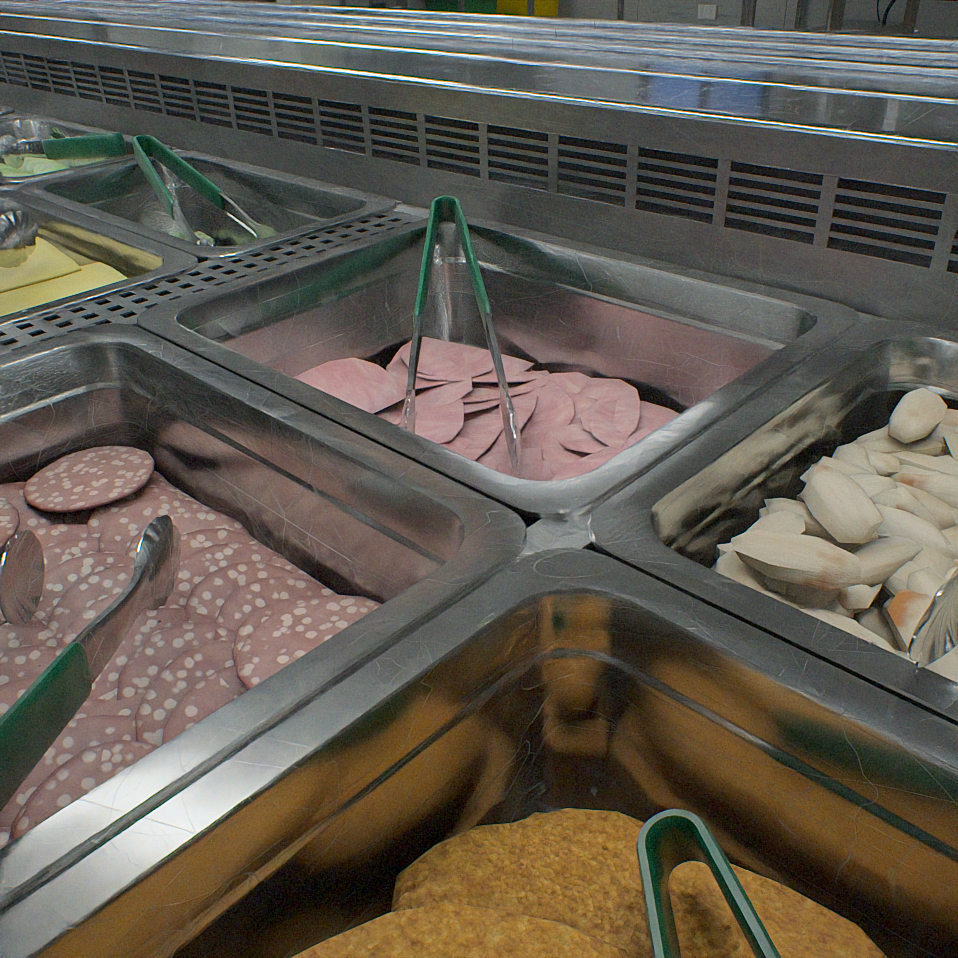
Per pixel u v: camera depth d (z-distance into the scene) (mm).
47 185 807
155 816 232
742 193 546
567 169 602
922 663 267
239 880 242
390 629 289
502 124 623
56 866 222
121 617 327
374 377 583
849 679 263
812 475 375
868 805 258
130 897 218
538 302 634
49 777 316
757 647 276
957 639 281
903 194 482
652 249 580
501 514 342
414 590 305
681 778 305
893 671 265
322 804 257
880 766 251
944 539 355
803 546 332
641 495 349
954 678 293
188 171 829
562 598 305
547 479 505
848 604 338
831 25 2491
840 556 328
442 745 288
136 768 246
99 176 843
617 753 323
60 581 413
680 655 289
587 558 317
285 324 592
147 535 370
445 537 354
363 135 727
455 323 692
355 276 623
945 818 243
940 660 300
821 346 457
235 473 456
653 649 297
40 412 496
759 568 335
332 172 773
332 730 255
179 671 358
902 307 485
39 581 401
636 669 305
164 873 223
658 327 572
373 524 386
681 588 303
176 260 612
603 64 682
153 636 375
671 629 288
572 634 312
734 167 543
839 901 275
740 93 561
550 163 608
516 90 606
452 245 668
